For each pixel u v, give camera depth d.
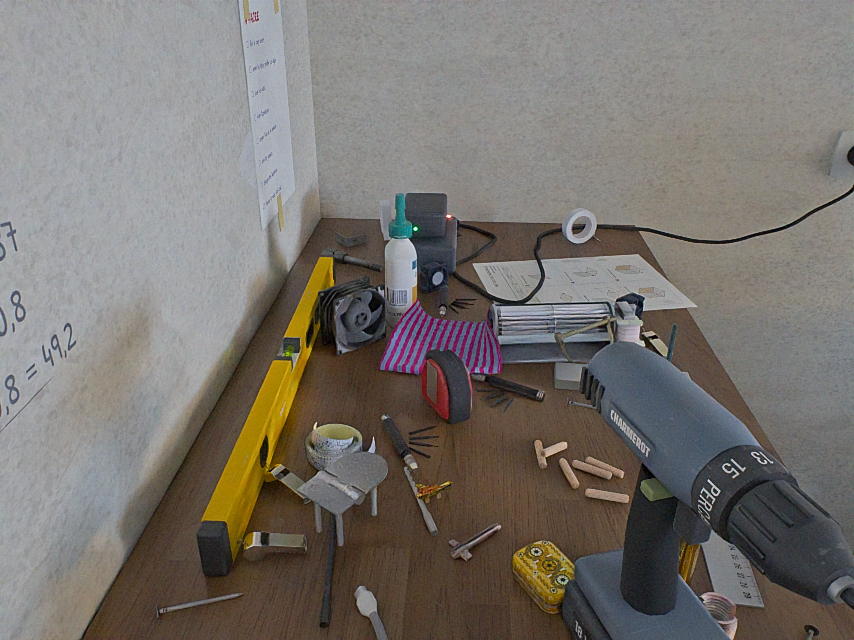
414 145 1.332
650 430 0.412
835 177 1.317
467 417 0.781
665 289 1.102
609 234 1.321
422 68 1.268
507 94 1.280
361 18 1.236
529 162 1.335
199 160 0.752
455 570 0.597
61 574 0.512
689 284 1.432
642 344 0.902
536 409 0.809
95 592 0.561
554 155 1.326
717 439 0.384
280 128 1.074
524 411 0.806
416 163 1.348
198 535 0.567
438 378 0.769
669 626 0.467
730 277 1.420
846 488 1.644
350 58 1.267
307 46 1.249
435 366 0.770
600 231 1.336
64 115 0.497
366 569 0.598
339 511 0.588
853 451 1.596
